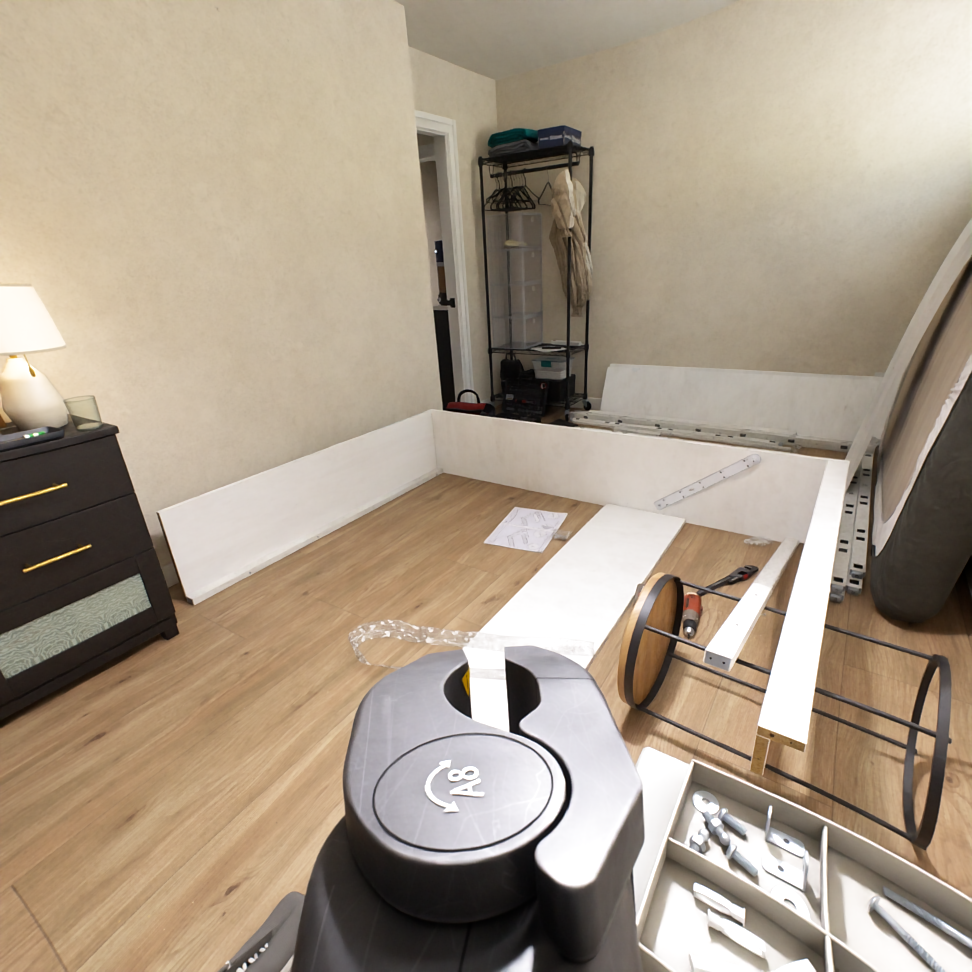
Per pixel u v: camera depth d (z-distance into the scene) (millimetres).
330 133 2668
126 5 1994
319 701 1713
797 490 2331
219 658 1931
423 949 91
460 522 2791
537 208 4315
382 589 2263
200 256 2263
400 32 2923
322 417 2912
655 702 1633
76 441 1662
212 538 2308
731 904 463
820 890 471
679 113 3579
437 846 97
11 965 1202
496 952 89
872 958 451
